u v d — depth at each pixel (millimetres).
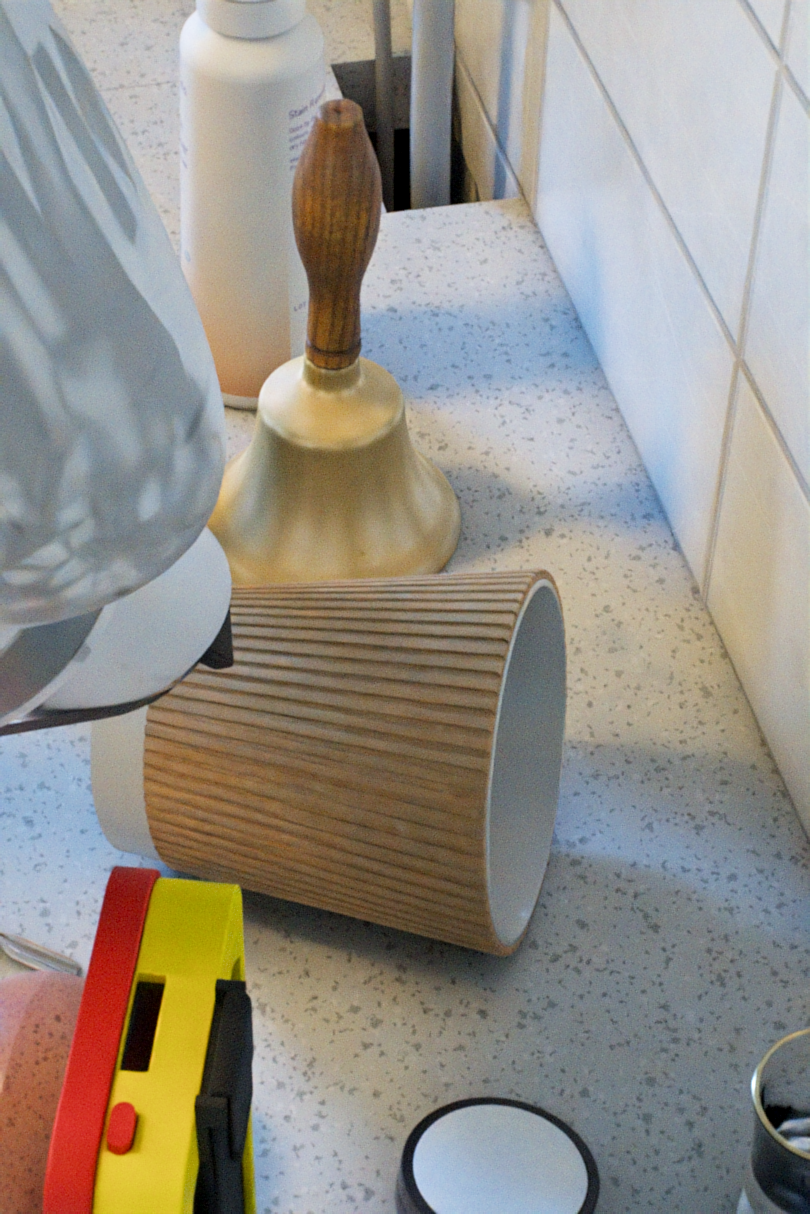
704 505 772
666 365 788
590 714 756
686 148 734
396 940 696
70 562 412
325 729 641
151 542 421
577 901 707
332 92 977
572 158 857
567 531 810
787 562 704
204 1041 460
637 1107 660
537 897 702
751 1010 683
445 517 800
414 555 787
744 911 707
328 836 644
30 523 401
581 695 761
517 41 904
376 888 648
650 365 805
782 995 687
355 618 655
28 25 385
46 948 686
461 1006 681
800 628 701
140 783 662
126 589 429
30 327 382
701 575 786
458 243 912
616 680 766
